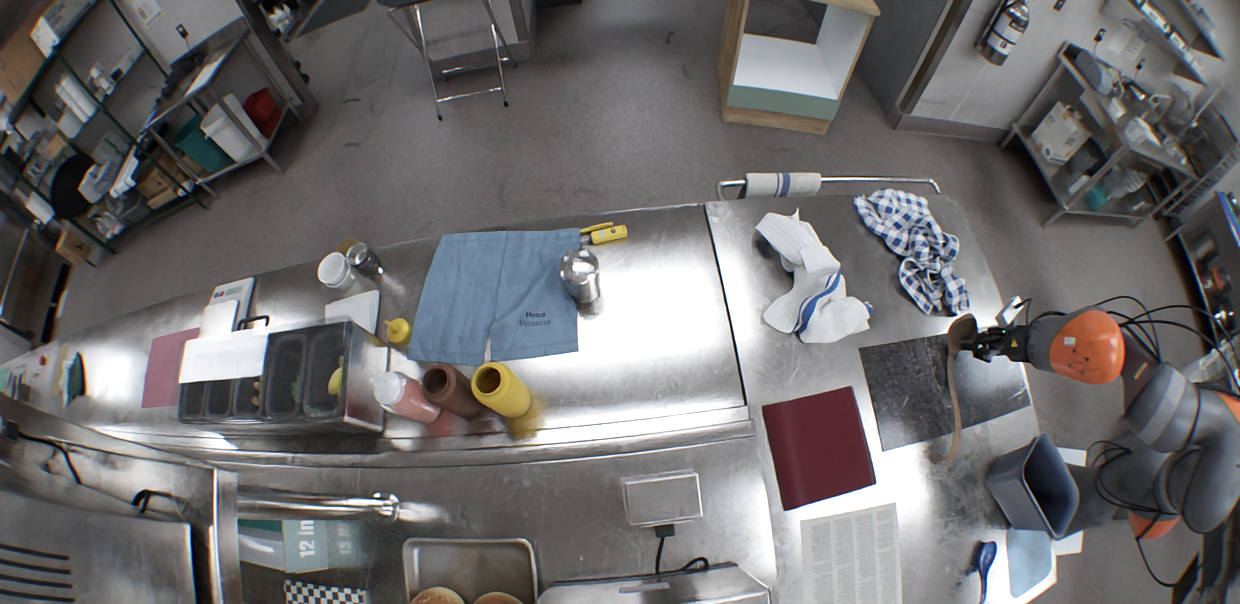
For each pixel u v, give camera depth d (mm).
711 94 2284
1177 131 1166
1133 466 507
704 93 2288
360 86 2512
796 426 752
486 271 890
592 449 706
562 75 2383
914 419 746
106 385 800
